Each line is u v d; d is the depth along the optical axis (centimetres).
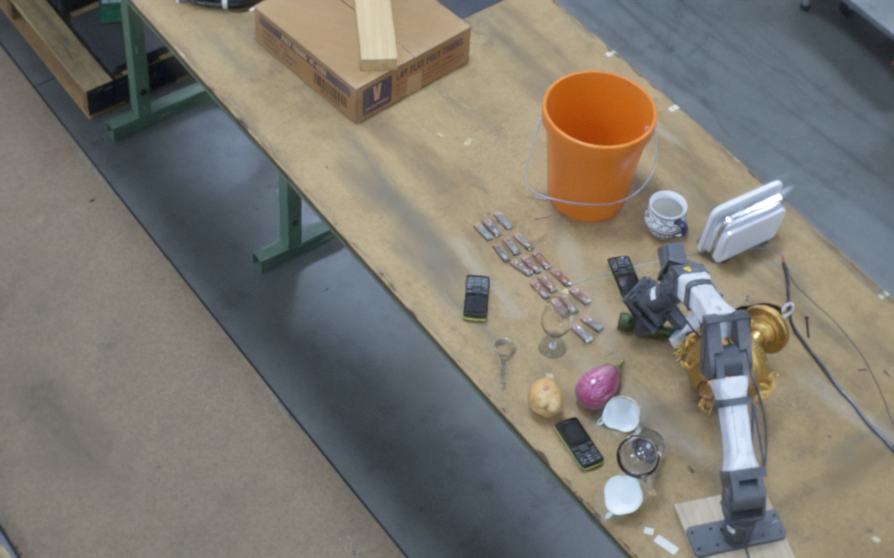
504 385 350.8
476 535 429.5
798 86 556.5
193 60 416.3
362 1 410.9
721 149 403.6
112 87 525.2
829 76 561.1
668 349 359.7
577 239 380.6
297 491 435.4
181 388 456.4
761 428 346.2
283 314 477.0
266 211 504.3
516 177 393.3
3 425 444.5
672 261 343.2
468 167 394.7
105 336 467.5
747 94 552.2
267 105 406.1
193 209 503.4
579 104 383.7
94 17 539.2
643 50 564.7
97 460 438.5
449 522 431.8
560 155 370.4
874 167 531.4
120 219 498.5
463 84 414.8
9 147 517.3
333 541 425.4
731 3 585.3
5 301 474.3
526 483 441.3
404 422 453.1
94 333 468.0
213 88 409.4
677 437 343.6
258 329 472.7
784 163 530.3
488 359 355.4
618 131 386.4
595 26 572.1
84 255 487.9
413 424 452.8
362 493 436.6
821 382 355.4
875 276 498.6
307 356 467.0
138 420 448.2
